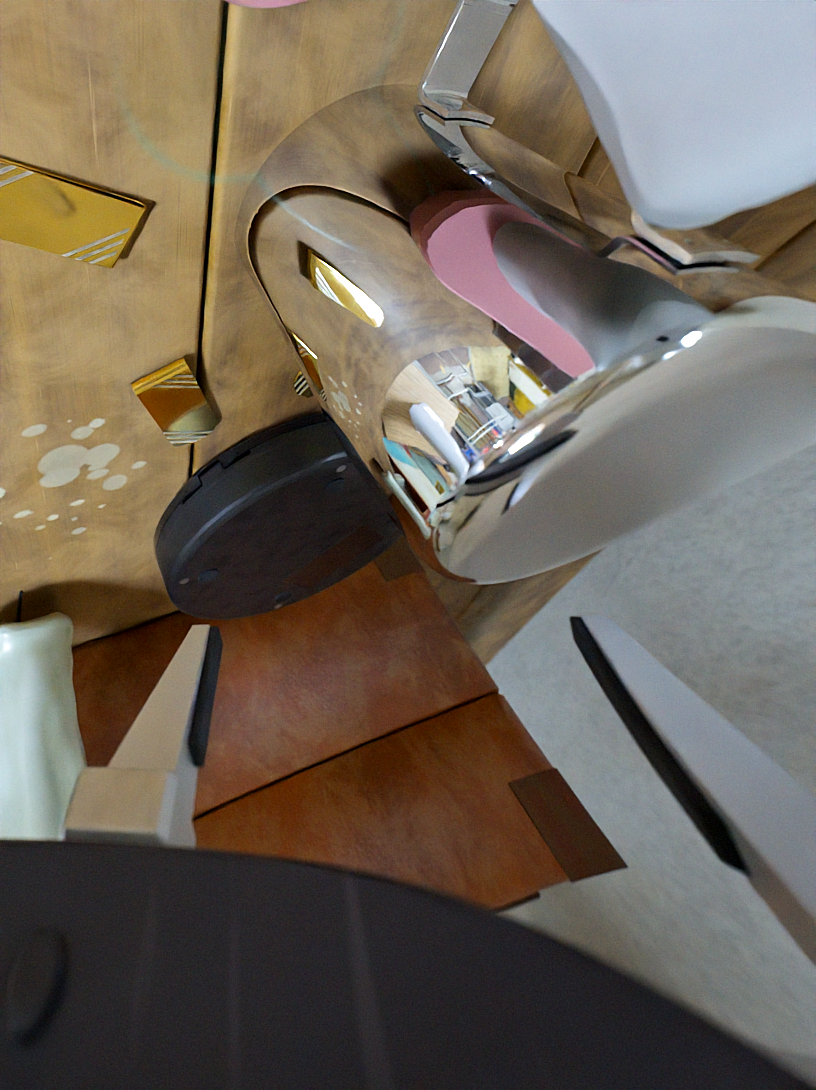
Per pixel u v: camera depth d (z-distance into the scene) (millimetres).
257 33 162
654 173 85
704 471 141
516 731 350
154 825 103
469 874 313
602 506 138
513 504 120
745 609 544
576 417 110
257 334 242
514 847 321
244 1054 77
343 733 345
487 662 835
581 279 120
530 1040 75
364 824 319
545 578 639
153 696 130
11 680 286
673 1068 75
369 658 372
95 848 94
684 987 755
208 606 324
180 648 142
